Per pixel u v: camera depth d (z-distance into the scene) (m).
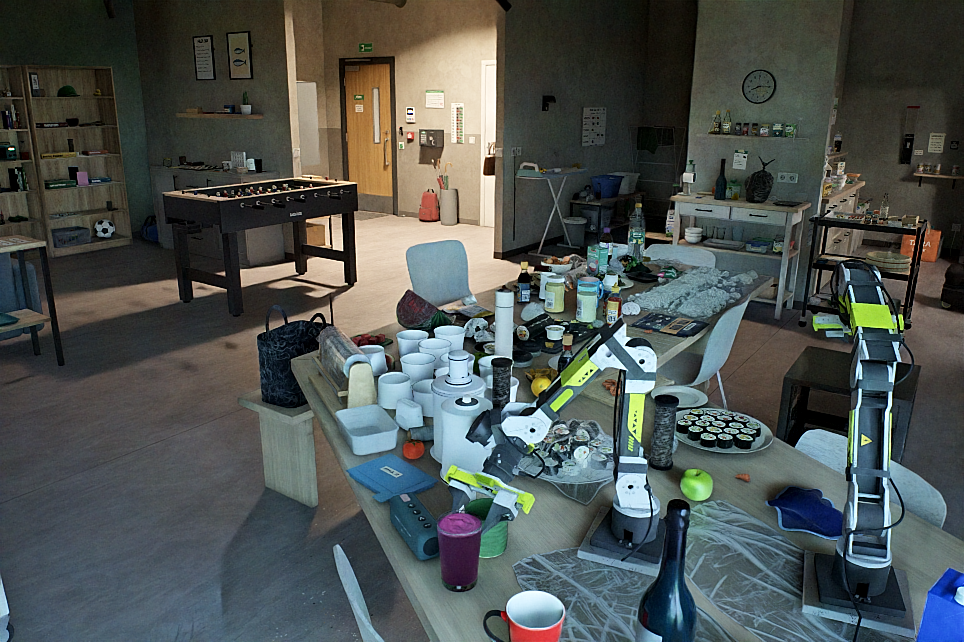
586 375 1.380
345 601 2.489
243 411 3.981
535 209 8.122
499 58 7.193
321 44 10.558
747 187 5.659
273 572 2.636
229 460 3.444
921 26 7.903
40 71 7.546
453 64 9.368
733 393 4.287
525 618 1.200
